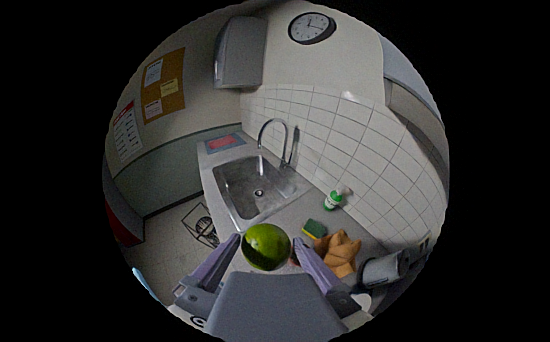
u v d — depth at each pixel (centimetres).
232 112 114.6
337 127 41.7
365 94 26.2
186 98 71.4
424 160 13.5
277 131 77.1
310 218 45.5
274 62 50.8
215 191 55.5
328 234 42.4
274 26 29.4
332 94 36.5
